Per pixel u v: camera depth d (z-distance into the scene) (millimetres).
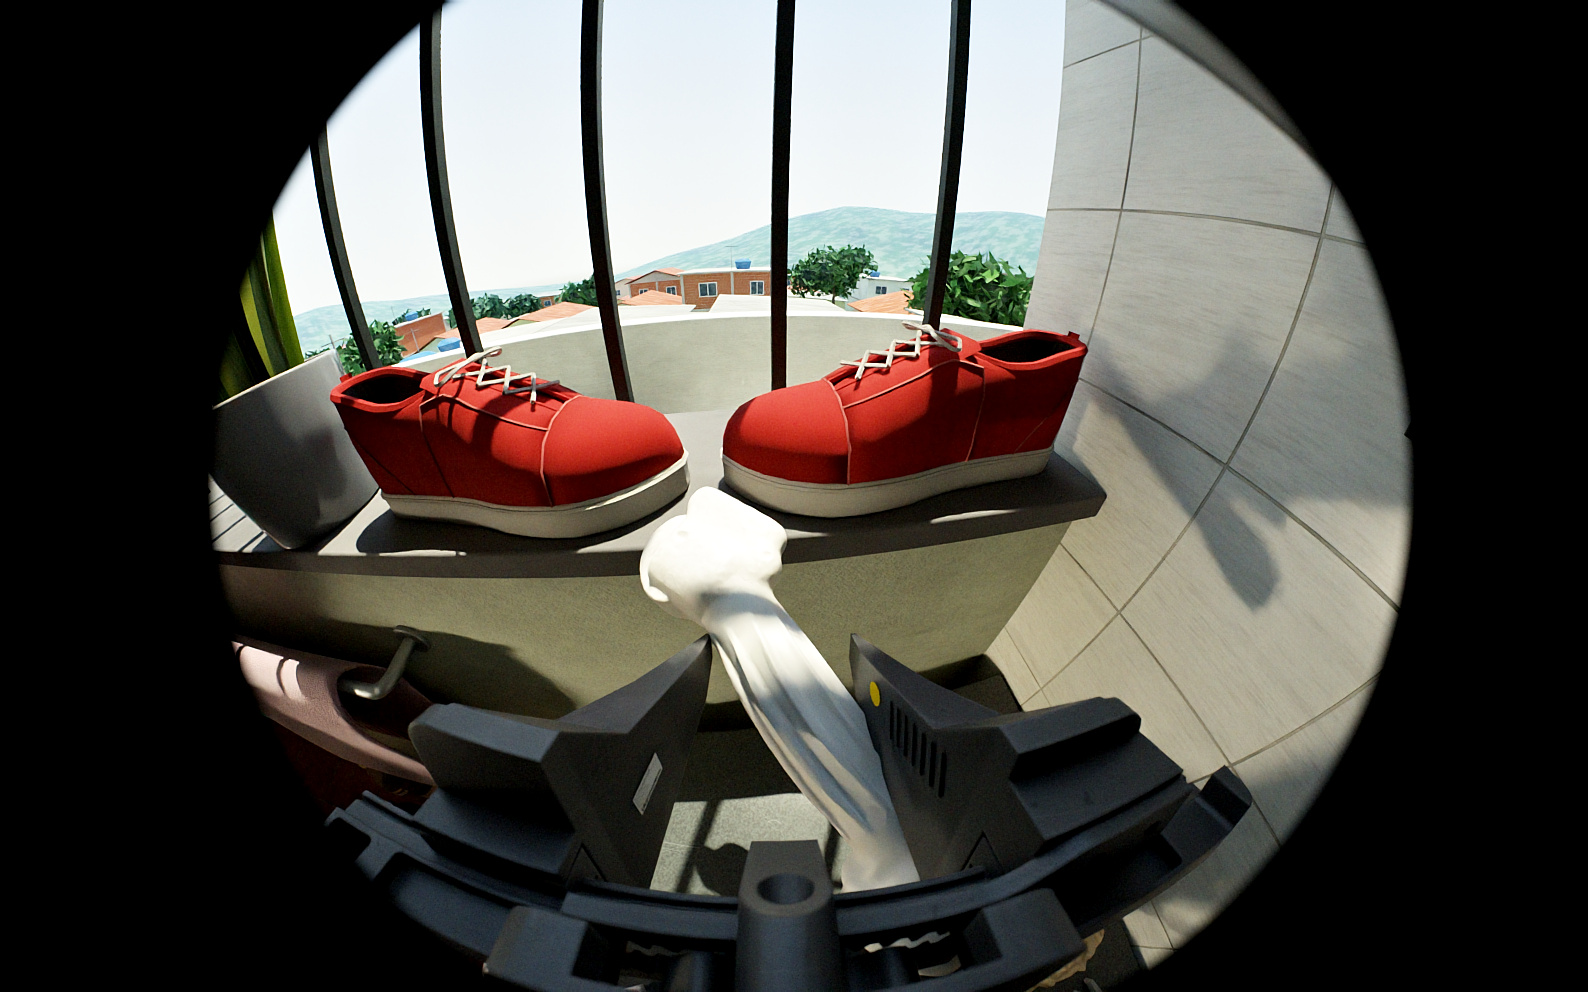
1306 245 72
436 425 148
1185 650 168
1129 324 206
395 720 297
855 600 285
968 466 230
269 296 86
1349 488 73
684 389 1729
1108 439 243
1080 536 279
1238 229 107
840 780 77
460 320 196
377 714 284
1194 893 89
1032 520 239
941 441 211
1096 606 256
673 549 116
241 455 81
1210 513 159
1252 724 106
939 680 454
